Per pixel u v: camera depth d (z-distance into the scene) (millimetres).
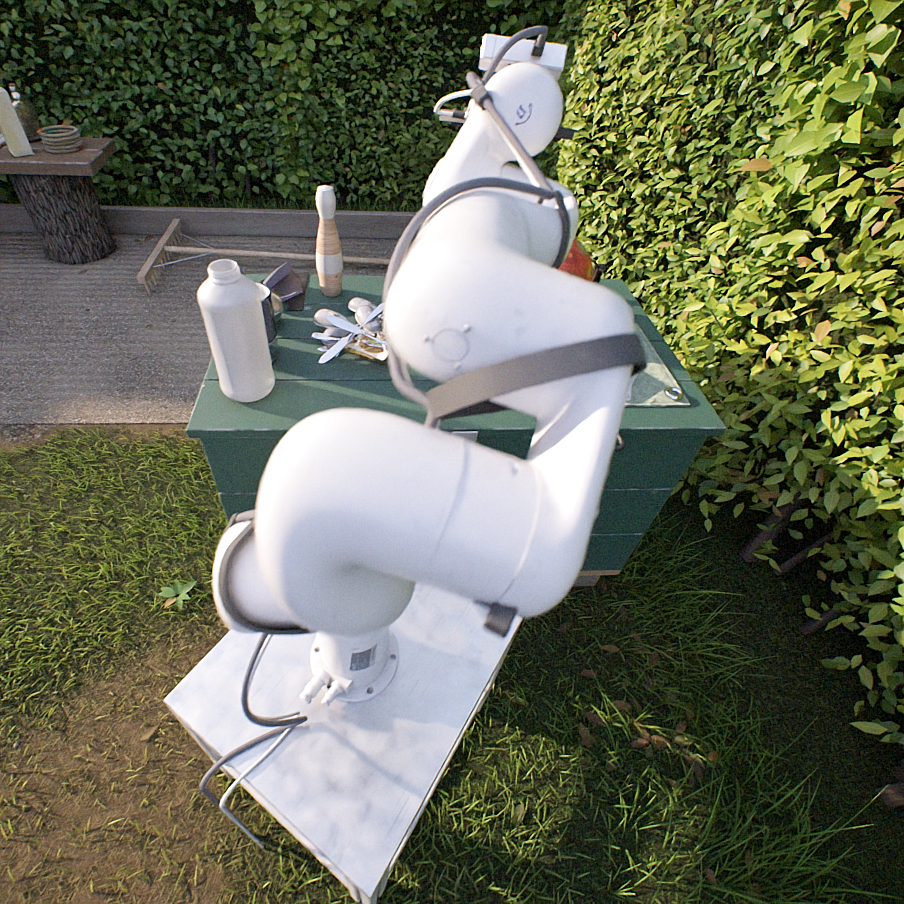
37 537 1289
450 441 277
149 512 1336
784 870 885
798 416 1004
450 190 355
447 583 267
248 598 403
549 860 881
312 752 665
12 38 2180
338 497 251
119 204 2744
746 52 1132
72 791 924
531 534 255
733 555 1331
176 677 1067
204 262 2318
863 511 923
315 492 251
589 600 1225
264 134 2482
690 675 1056
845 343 1058
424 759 664
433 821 913
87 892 831
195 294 2122
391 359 324
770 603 1239
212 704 701
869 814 946
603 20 1708
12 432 1540
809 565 1319
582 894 846
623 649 1145
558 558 255
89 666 1076
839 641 1178
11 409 1603
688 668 1051
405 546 255
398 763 660
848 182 1070
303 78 2330
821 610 1231
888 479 892
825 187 996
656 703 1067
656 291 1724
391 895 839
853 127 895
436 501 253
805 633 1182
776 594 1257
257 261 2343
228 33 2236
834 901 859
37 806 907
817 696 1091
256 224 2481
